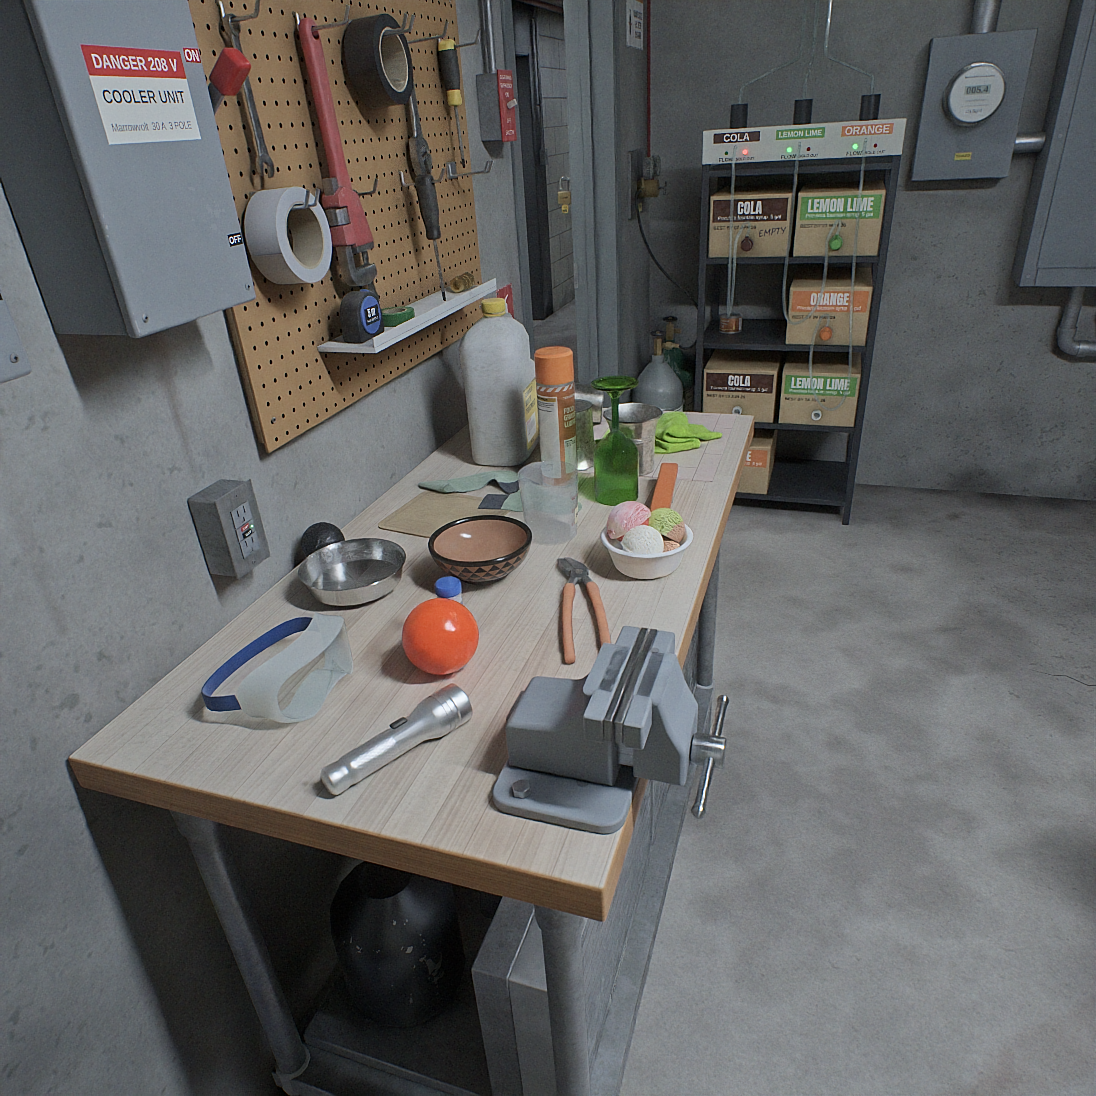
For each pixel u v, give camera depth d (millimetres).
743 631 2504
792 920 1606
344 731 855
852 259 2639
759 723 2125
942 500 3227
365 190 1234
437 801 758
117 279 728
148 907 991
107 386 852
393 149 1297
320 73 1054
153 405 913
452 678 926
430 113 1398
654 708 679
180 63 763
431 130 1408
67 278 748
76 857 879
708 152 2622
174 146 767
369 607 1076
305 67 1069
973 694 2175
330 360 1195
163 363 920
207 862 960
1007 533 2953
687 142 3003
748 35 2781
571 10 2437
